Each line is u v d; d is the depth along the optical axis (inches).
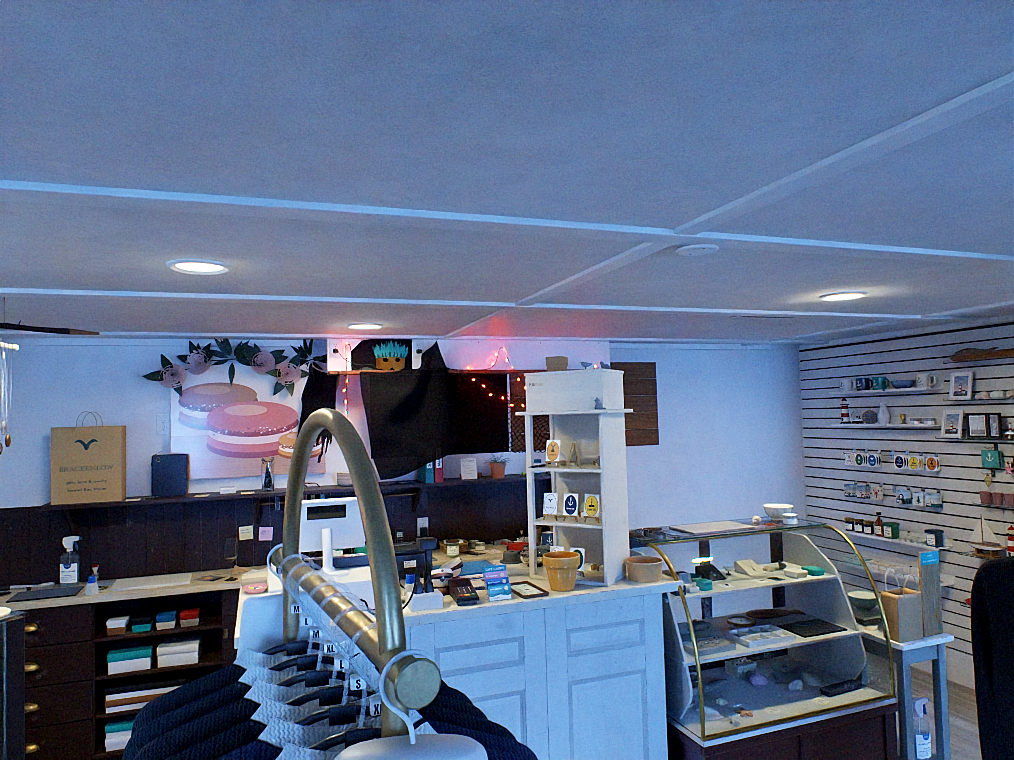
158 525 151.60
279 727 29.65
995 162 54.93
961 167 55.93
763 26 34.45
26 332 134.52
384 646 23.98
